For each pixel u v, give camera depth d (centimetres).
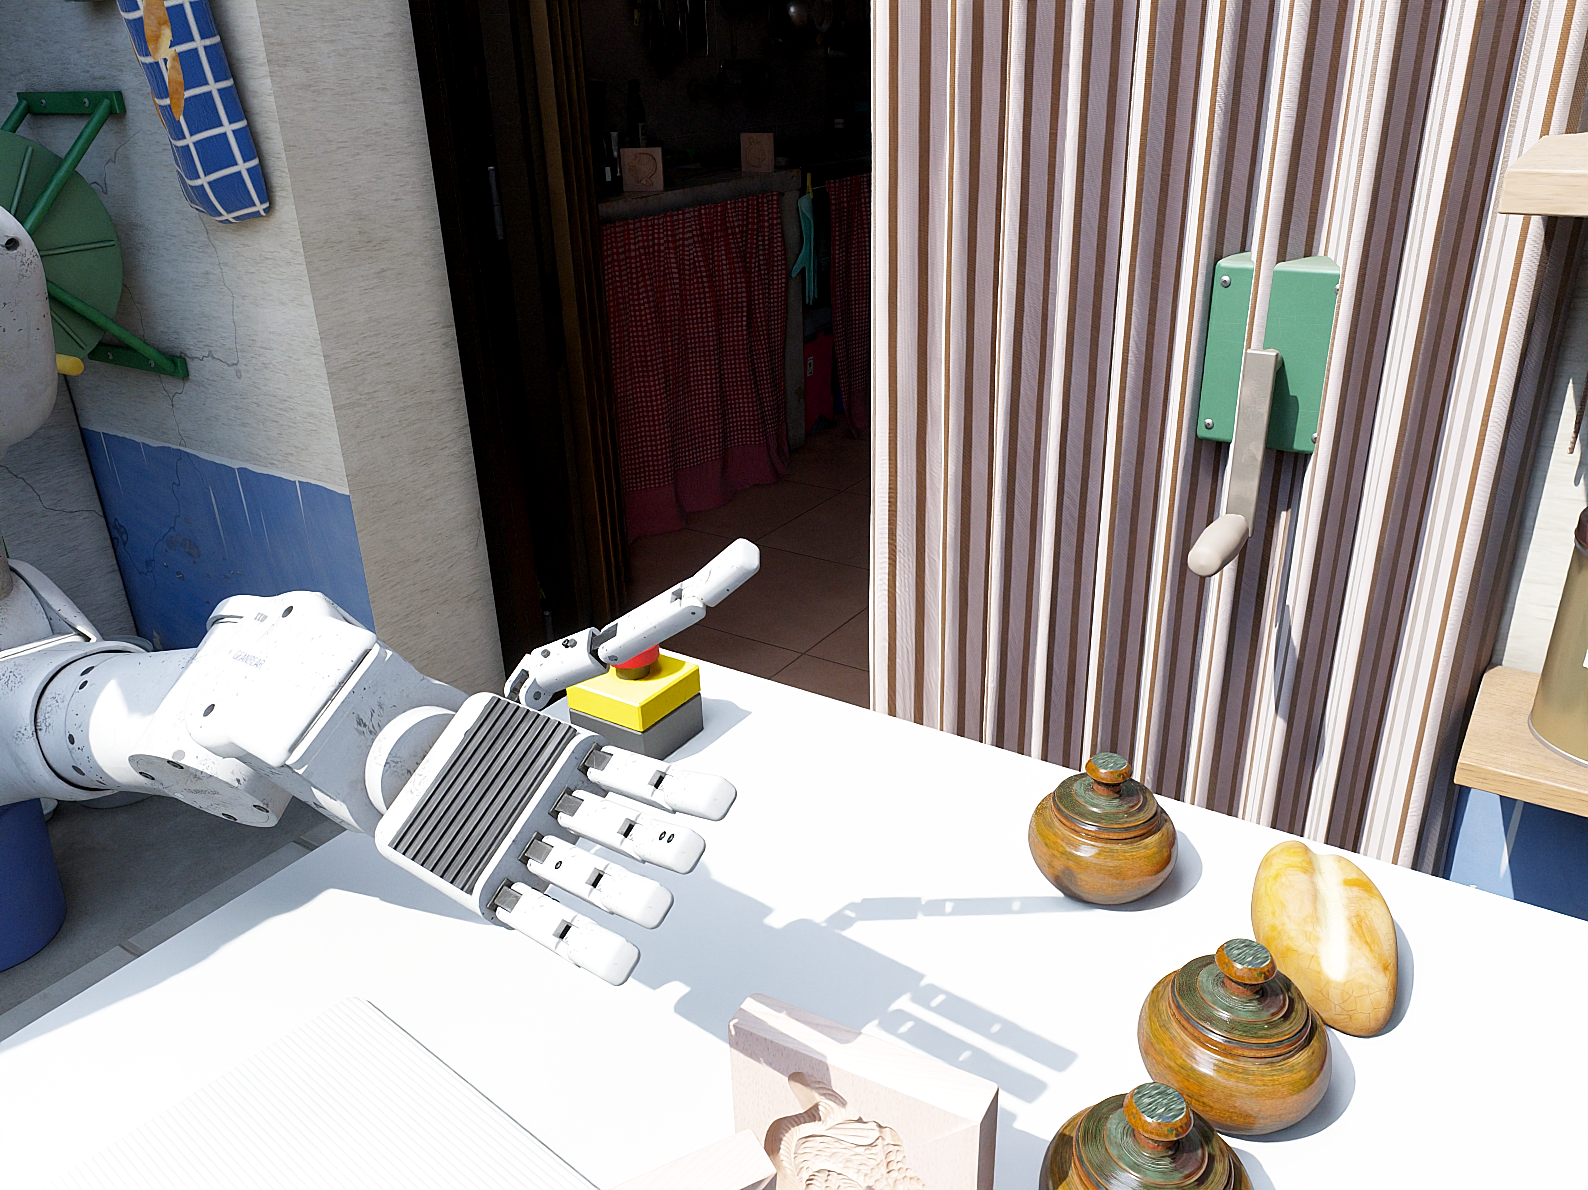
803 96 435.5
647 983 64.5
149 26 147.8
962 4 93.3
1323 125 86.0
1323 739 104.0
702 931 68.2
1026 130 94.9
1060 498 104.8
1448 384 89.3
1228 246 91.9
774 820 77.7
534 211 184.0
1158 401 101.0
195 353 184.4
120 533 219.4
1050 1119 55.6
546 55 188.3
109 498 216.9
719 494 343.3
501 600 203.1
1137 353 96.9
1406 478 89.9
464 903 45.0
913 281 106.5
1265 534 99.4
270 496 187.3
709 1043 60.5
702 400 334.0
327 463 175.7
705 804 39.6
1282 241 87.6
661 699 82.9
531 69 200.9
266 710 50.6
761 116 417.4
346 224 165.8
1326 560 95.4
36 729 65.1
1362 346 88.5
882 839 75.5
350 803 50.5
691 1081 58.3
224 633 60.9
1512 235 79.0
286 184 158.1
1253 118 88.7
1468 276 85.9
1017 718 119.9
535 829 45.5
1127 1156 46.7
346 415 172.1
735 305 335.5
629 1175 53.5
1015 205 96.9
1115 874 66.4
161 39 149.0
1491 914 67.5
